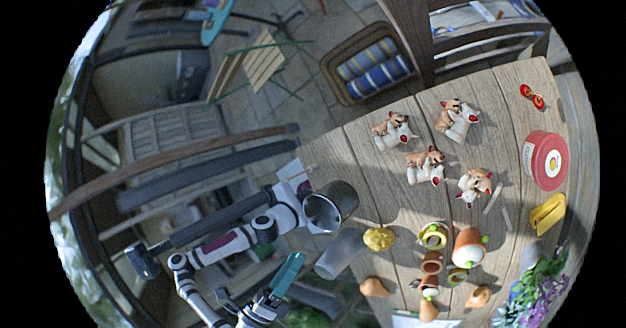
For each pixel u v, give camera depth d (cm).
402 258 38.3
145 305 83.8
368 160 35.8
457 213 27.0
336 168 41.5
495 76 15.0
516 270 17.1
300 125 148.1
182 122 178.2
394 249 39.0
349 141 37.7
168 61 177.4
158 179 69.7
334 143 39.4
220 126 219.7
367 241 34.6
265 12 120.4
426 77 48.5
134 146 121.4
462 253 21.3
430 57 30.0
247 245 45.1
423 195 30.8
